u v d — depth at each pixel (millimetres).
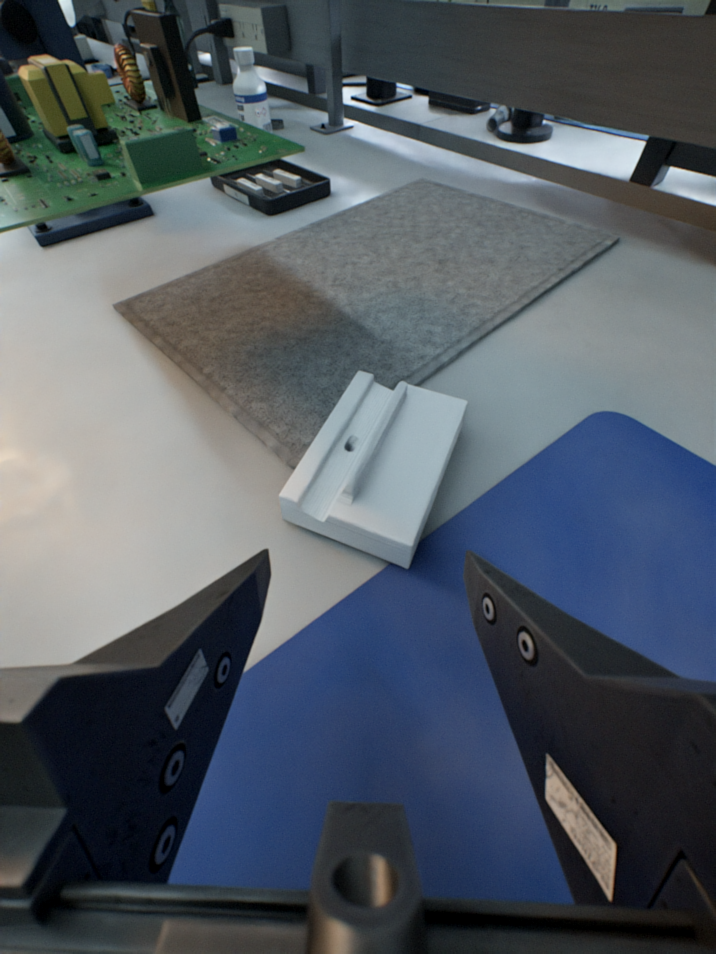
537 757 83
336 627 186
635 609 186
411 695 168
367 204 473
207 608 89
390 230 429
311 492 207
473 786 149
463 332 316
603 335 313
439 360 296
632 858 58
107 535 222
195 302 358
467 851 139
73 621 194
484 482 234
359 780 152
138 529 224
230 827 145
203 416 276
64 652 186
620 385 279
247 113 596
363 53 622
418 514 191
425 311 335
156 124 230
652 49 377
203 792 151
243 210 489
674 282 355
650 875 55
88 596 201
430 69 551
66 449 262
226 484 240
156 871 73
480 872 136
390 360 298
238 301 356
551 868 136
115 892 51
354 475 190
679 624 181
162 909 50
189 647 79
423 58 552
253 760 157
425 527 218
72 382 303
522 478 232
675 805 50
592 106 433
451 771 152
